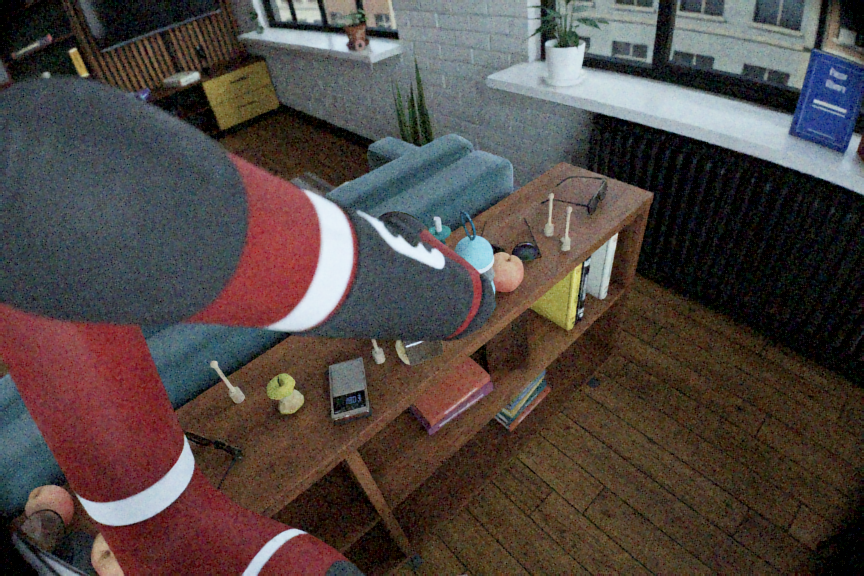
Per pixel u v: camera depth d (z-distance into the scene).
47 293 0.143
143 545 0.346
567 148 1.834
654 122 1.256
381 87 2.669
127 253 0.151
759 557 1.006
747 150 1.085
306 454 0.678
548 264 0.934
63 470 0.311
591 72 1.581
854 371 1.289
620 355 1.573
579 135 1.754
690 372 1.472
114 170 0.143
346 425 0.708
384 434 1.040
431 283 0.337
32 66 2.935
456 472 1.253
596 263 1.206
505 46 1.793
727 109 1.221
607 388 1.480
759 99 1.230
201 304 0.187
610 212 1.043
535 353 1.157
